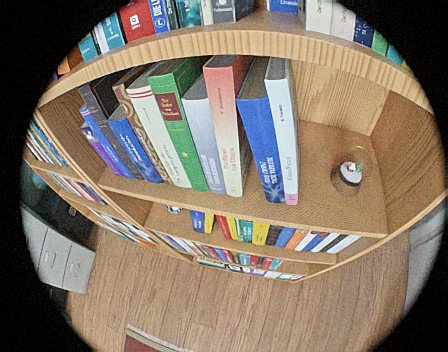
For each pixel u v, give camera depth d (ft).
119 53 0.395
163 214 2.373
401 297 3.271
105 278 4.370
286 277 3.553
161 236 2.624
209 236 2.196
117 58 0.412
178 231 2.247
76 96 0.953
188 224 2.286
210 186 1.238
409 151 0.842
